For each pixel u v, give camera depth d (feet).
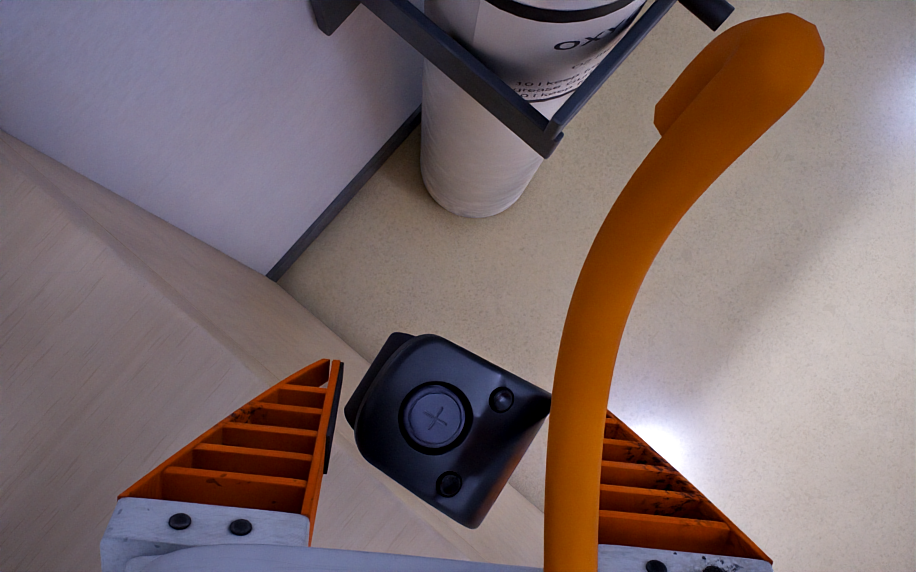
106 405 1.176
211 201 2.574
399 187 4.183
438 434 0.835
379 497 1.177
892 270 4.219
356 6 2.243
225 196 2.647
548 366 4.148
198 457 0.757
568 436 0.324
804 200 4.229
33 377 1.175
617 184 4.210
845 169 4.243
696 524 0.744
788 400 4.167
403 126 4.002
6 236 1.186
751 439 4.151
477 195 3.595
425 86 2.780
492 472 0.858
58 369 1.177
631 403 4.147
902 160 4.253
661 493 0.773
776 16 0.220
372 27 2.629
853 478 4.152
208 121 2.119
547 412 0.881
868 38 4.286
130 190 2.036
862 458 4.159
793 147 4.243
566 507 0.330
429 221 4.176
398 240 4.167
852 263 4.216
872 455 4.161
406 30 2.105
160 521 0.676
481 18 1.833
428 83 2.666
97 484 1.169
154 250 1.550
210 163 2.338
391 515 1.176
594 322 0.303
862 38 4.285
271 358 1.459
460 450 0.843
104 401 1.176
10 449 1.169
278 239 3.639
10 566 1.160
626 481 0.806
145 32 1.582
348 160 3.643
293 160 2.969
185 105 1.946
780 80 0.216
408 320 4.145
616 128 4.227
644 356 4.163
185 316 1.188
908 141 4.260
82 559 1.163
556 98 2.295
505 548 1.611
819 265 4.211
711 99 0.231
